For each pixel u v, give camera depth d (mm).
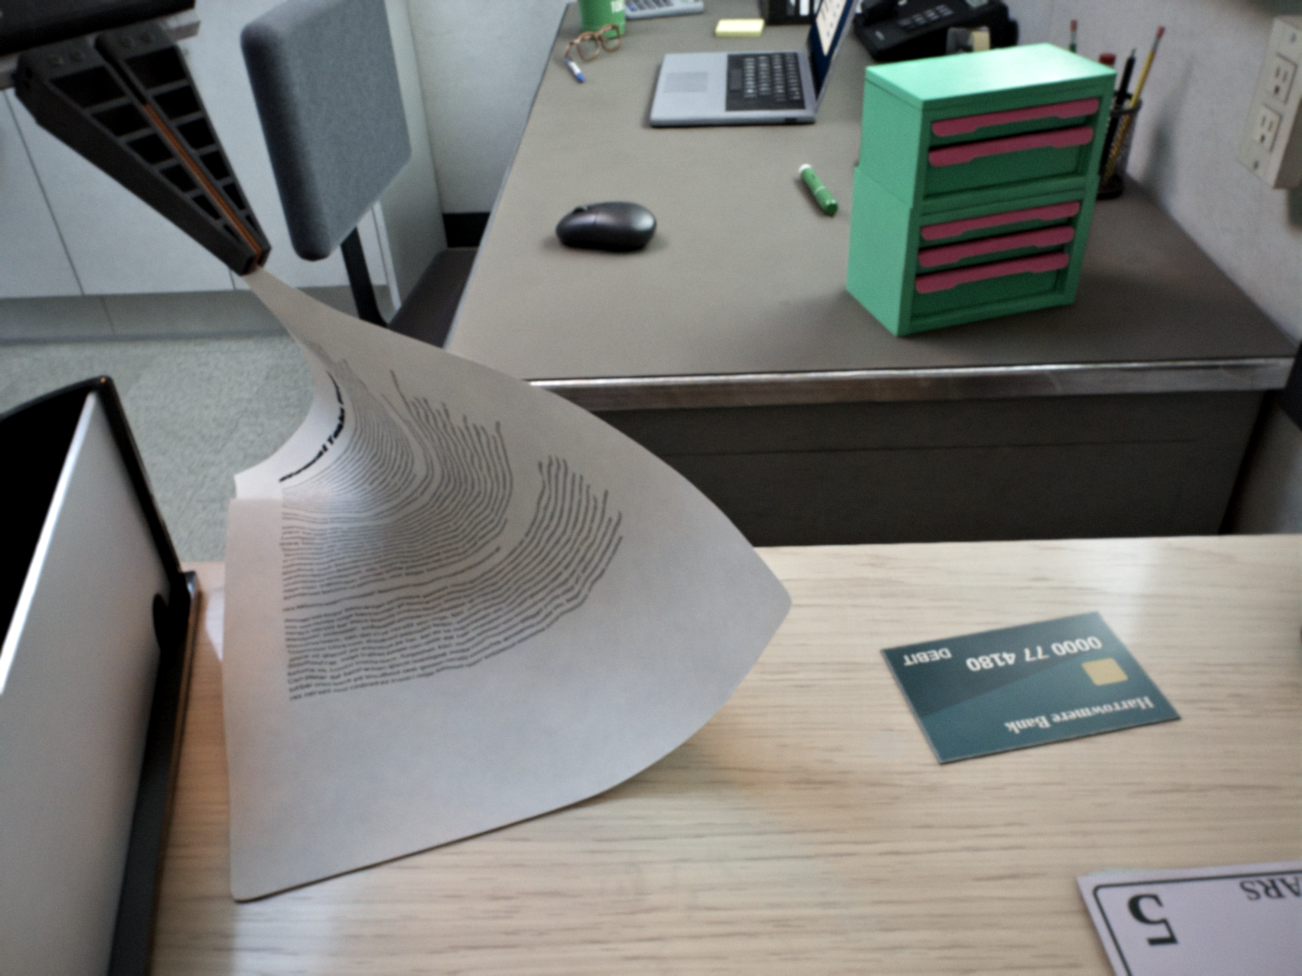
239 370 2502
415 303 1693
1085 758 347
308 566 442
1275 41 860
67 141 388
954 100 839
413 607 420
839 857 322
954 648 388
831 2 1520
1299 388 804
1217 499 1000
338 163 1464
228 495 2093
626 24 1947
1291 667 374
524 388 369
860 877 316
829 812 335
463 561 440
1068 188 917
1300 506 925
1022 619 400
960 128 855
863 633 398
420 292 1725
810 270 1072
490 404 389
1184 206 1126
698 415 956
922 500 1006
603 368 932
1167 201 1165
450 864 326
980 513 1014
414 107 2695
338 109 1458
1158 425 953
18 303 2606
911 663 383
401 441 486
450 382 390
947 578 420
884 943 299
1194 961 288
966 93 839
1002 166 897
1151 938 294
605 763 349
